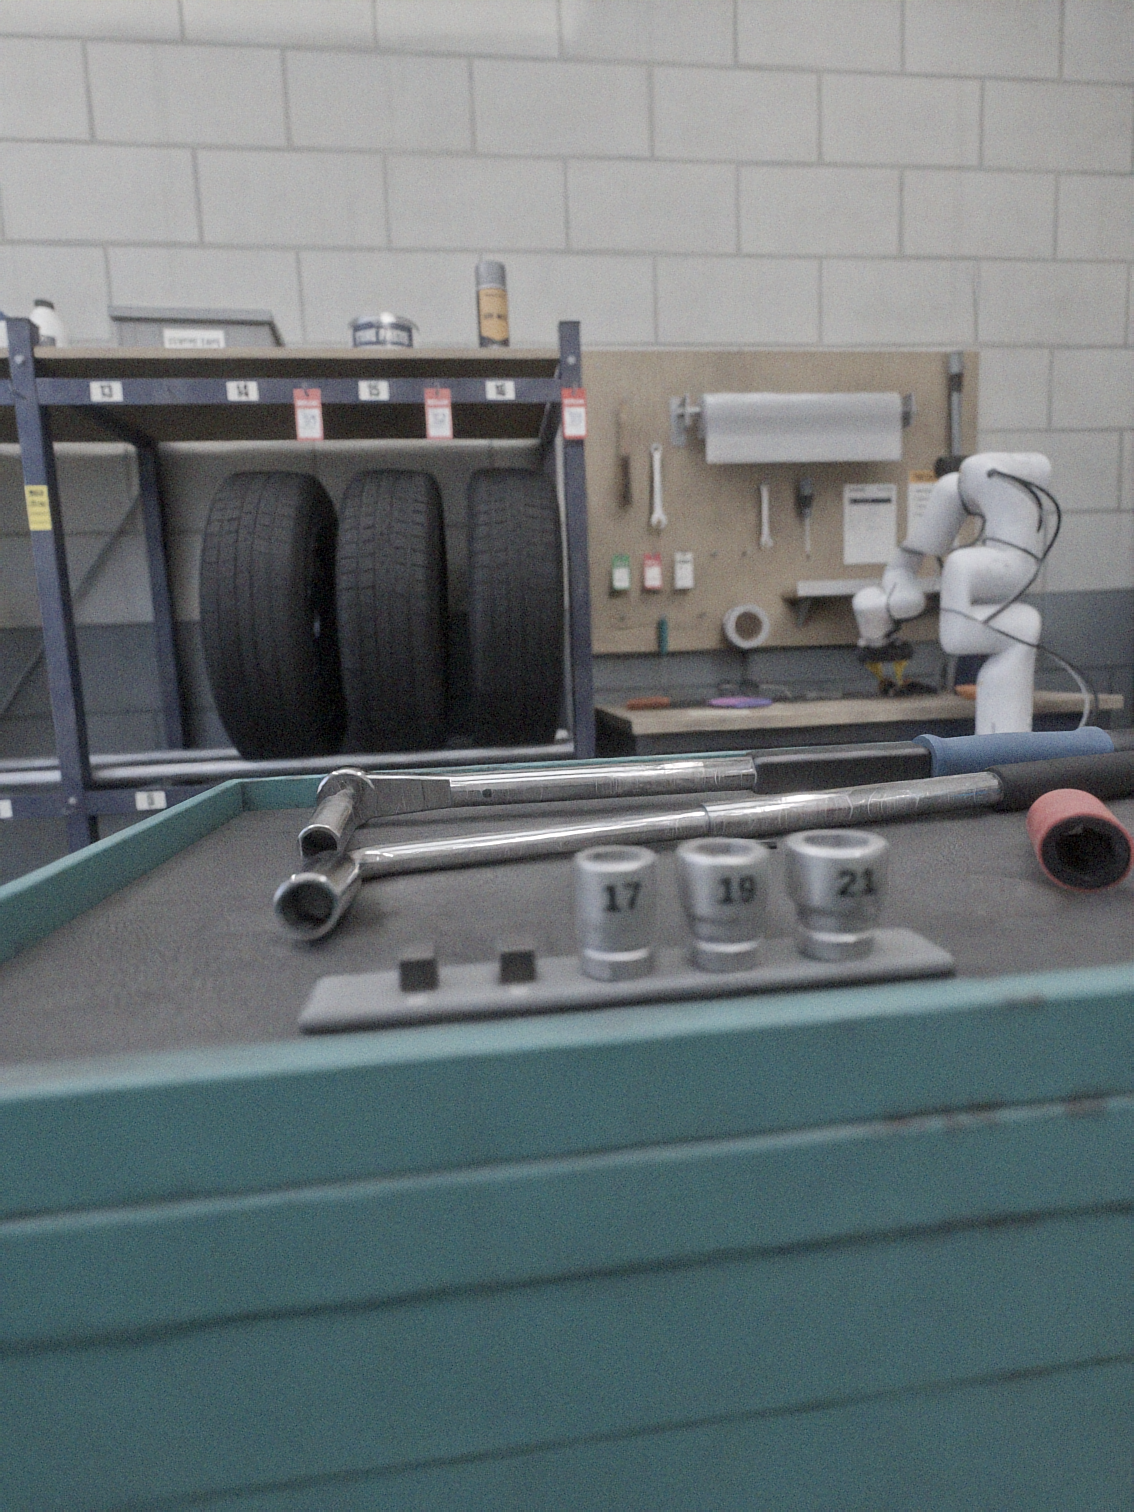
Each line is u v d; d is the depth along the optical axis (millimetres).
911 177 2059
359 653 1402
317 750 1560
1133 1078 191
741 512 2088
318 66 1868
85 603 1946
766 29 1974
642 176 1981
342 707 1806
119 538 1937
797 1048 179
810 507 2064
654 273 2013
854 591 2031
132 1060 171
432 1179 174
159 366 1435
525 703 1494
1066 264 2134
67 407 1630
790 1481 200
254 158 1875
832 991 248
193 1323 171
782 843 441
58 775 1490
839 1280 192
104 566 1941
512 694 1477
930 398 2111
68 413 1667
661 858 419
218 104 1852
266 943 313
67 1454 175
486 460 2019
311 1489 185
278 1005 254
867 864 245
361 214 1916
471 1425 185
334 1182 172
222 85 1849
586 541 1514
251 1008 253
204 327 1518
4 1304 165
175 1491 179
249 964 291
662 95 1965
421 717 1488
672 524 2070
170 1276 168
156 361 1411
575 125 1949
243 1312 172
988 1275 197
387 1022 234
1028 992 186
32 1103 161
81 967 295
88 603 1947
